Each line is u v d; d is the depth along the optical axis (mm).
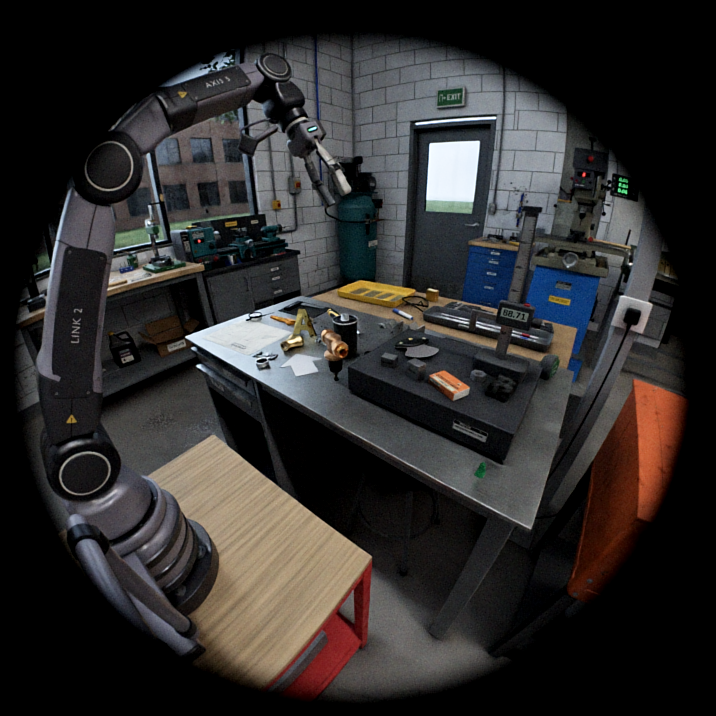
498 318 638
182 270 2025
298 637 441
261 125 2732
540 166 2616
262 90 377
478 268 2979
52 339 273
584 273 1968
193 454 801
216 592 500
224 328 1181
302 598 497
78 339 294
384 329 1141
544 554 1012
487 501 501
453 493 582
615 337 730
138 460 1670
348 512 1401
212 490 700
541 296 2250
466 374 700
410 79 2949
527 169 2702
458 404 603
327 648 815
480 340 1089
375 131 3499
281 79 363
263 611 476
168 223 2473
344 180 428
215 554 543
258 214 3019
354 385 757
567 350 1014
